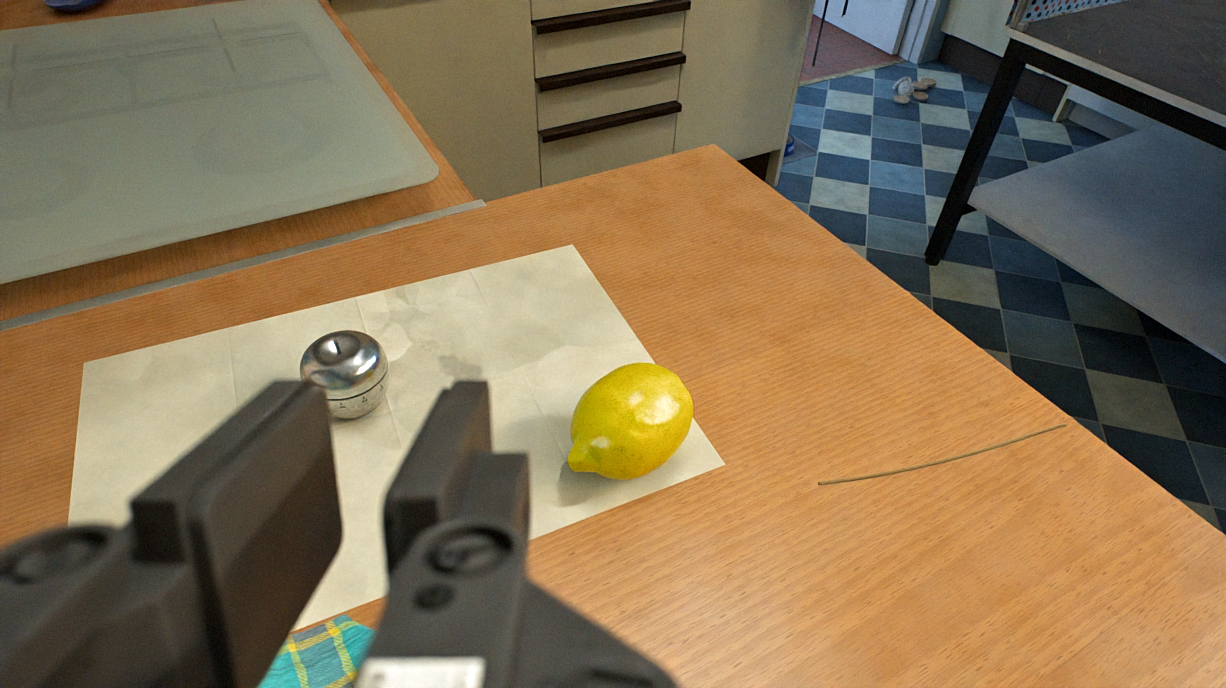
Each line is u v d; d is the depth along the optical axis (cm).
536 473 50.3
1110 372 192.2
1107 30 177.6
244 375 56.0
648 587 44.5
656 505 48.8
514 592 6.6
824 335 62.2
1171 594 45.5
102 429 51.6
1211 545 48.3
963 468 52.2
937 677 41.1
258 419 9.6
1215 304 177.6
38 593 6.4
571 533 47.0
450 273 66.4
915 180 262.4
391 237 70.1
